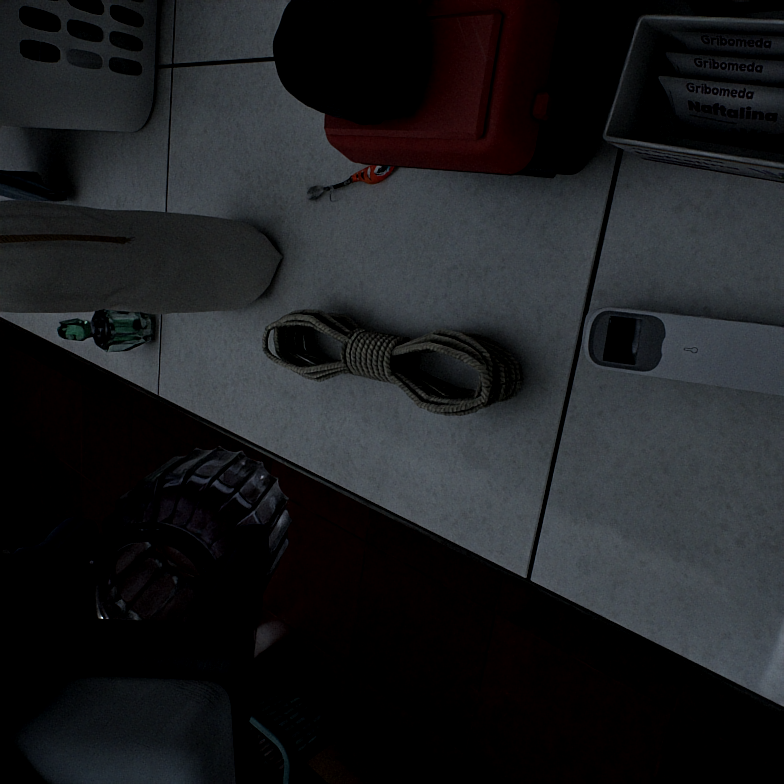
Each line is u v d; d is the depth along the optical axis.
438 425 0.525
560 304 0.445
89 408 2.969
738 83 0.311
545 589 0.481
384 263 0.541
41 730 0.134
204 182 0.685
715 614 0.404
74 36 0.658
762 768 1.282
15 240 0.423
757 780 1.290
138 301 0.541
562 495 0.462
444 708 1.799
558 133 0.361
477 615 1.687
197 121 0.681
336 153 0.560
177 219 0.558
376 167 0.522
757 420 0.376
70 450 3.154
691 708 1.358
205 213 0.691
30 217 0.460
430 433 0.531
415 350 0.467
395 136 0.359
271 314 0.641
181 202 0.717
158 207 0.747
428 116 0.340
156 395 0.801
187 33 0.674
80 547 0.247
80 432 3.059
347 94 0.327
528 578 0.489
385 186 0.530
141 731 0.134
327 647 2.090
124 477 2.832
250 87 0.621
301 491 2.079
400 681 1.897
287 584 2.184
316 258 0.591
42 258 0.461
